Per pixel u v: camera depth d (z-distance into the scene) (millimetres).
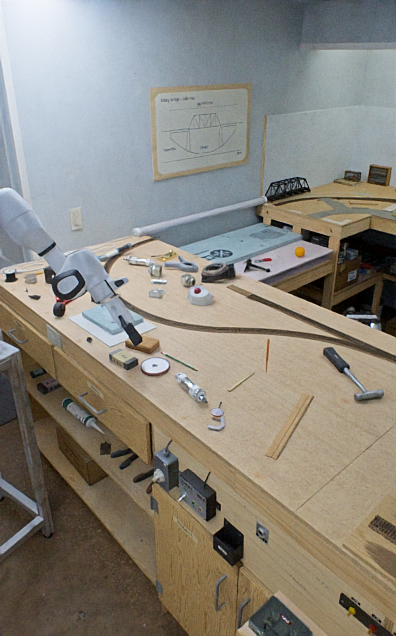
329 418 1457
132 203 2857
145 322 1968
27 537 2183
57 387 2501
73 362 1889
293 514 1164
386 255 4011
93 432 2215
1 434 2938
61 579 2128
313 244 3265
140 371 1673
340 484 1234
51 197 2515
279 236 3317
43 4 2186
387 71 3776
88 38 2369
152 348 1769
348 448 1347
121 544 2145
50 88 2329
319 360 1732
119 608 2017
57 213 2566
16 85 2225
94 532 2336
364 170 4139
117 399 1687
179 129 2895
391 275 3685
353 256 3389
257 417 1461
